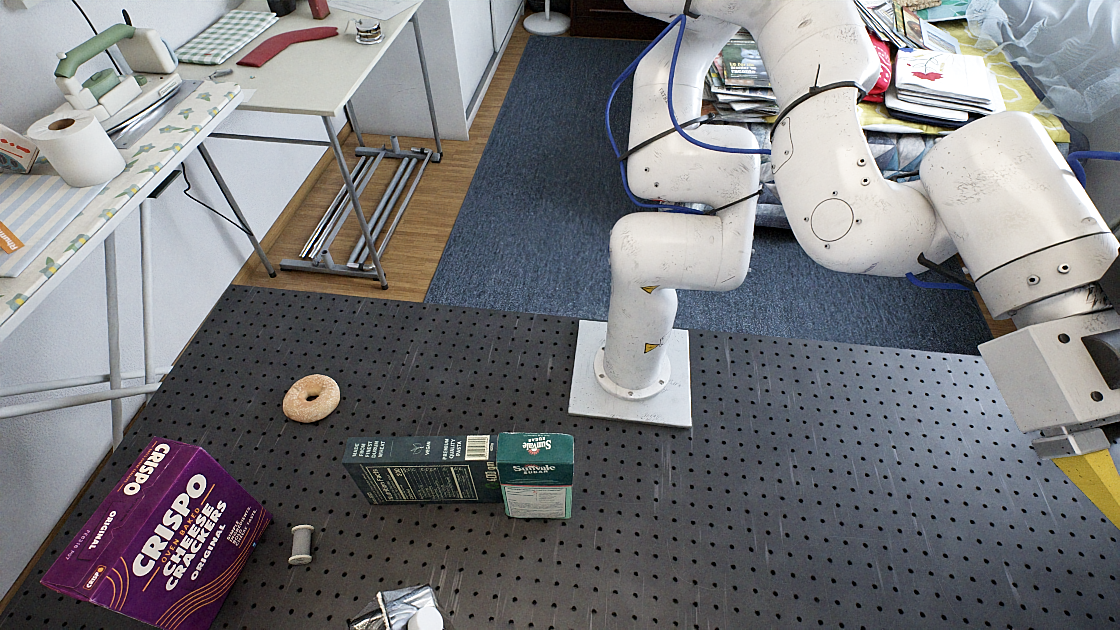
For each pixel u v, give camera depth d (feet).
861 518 2.478
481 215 7.485
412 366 3.053
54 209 3.217
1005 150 1.194
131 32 3.815
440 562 2.384
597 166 8.172
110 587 1.722
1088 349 1.077
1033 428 1.124
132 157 3.562
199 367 3.070
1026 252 1.150
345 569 2.371
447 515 2.515
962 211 1.254
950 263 6.763
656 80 2.094
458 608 2.266
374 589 2.318
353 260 6.898
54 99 4.280
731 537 2.433
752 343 3.121
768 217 6.741
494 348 3.125
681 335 3.121
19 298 2.773
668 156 2.108
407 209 7.614
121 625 2.244
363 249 7.104
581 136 8.696
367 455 2.232
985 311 6.281
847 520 2.474
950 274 1.374
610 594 2.292
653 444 2.728
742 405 2.863
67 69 3.417
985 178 1.209
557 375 3.000
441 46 7.585
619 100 9.392
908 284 6.548
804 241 1.410
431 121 8.512
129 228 5.063
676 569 2.351
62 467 4.675
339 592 2.312
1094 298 1.101
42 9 4.123
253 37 5.499
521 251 7.014
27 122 4.106
